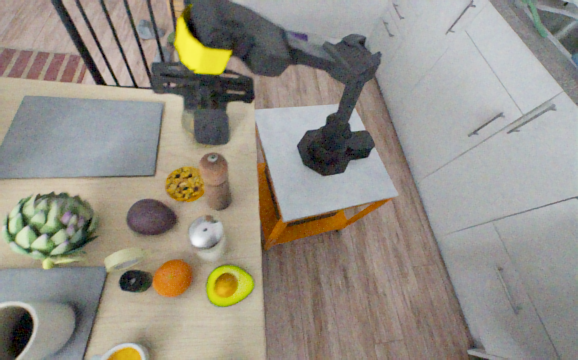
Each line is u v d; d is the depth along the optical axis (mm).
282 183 778
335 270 1244
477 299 1153
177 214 484
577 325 816
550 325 886
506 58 1032
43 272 390
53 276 391
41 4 1628
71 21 719
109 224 449
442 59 1352
